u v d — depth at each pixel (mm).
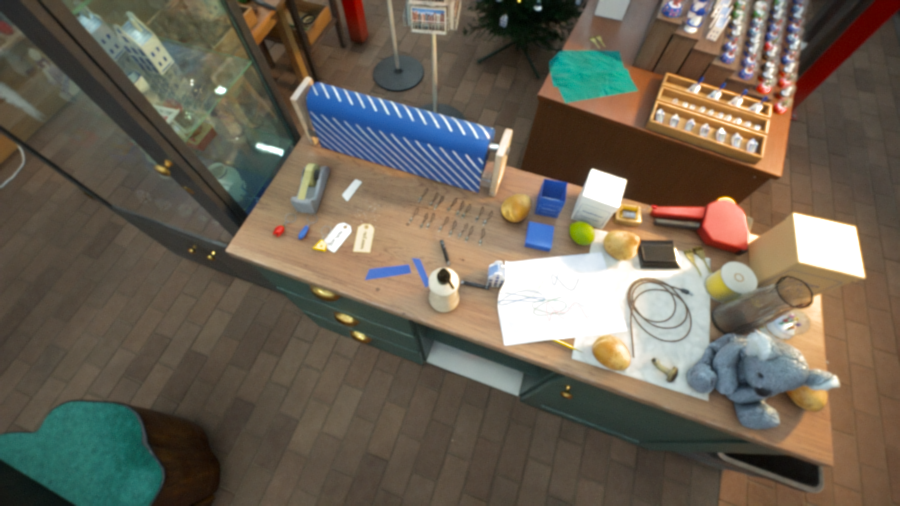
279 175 1158
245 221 1089
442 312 965
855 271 838
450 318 958
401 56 2696
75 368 1793
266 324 1875
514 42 2638
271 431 1666
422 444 1640
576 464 1599
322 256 1038
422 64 2677
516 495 1553
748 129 1458
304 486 1575
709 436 1044
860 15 1911
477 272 1012
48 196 2221
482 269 1016
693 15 1515
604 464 1598
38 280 1990
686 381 886
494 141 2366
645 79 1631
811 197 2166
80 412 1277
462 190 1127
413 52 2733
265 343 1837
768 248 959
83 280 1988
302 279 1018
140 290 1960
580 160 1800
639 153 1617
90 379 1770
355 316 1275
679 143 1483
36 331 1873
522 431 1655
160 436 1317
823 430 839
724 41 1570
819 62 2140
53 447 1232
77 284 1979
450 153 1009
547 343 929
